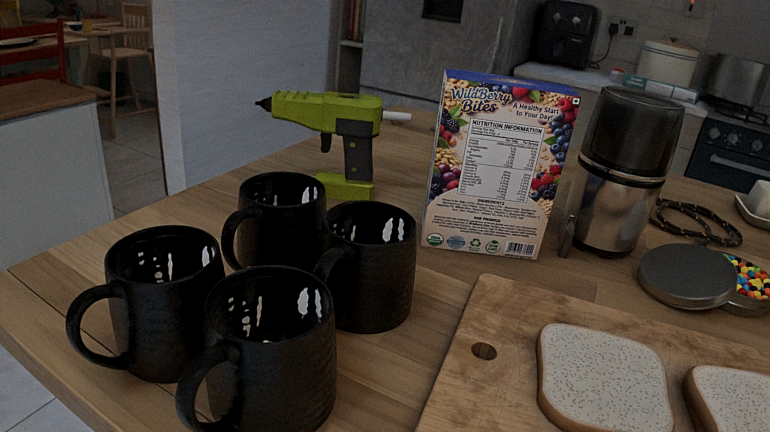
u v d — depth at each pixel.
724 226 0.683
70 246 0.472
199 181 1.847
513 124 0.475
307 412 0.295
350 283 0.384
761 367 0.375
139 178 2.687
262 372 0.267
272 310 0.351
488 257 0.543
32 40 2.501
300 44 2.156
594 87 1.852
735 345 0.402
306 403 0.291
